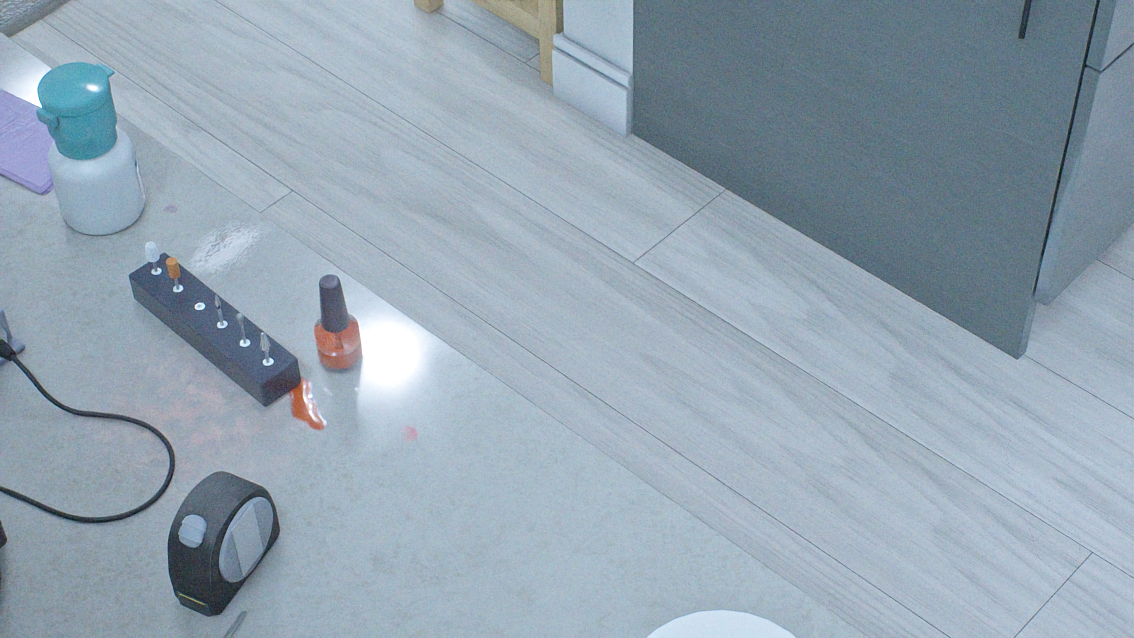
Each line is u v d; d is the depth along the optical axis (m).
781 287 2.410
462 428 1.278
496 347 2.350
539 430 1.275
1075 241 2.199
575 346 2.349
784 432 2.251
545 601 1.183
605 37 2.534
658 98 2.527
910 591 2.097
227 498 1.155
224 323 1.310
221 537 1.146
